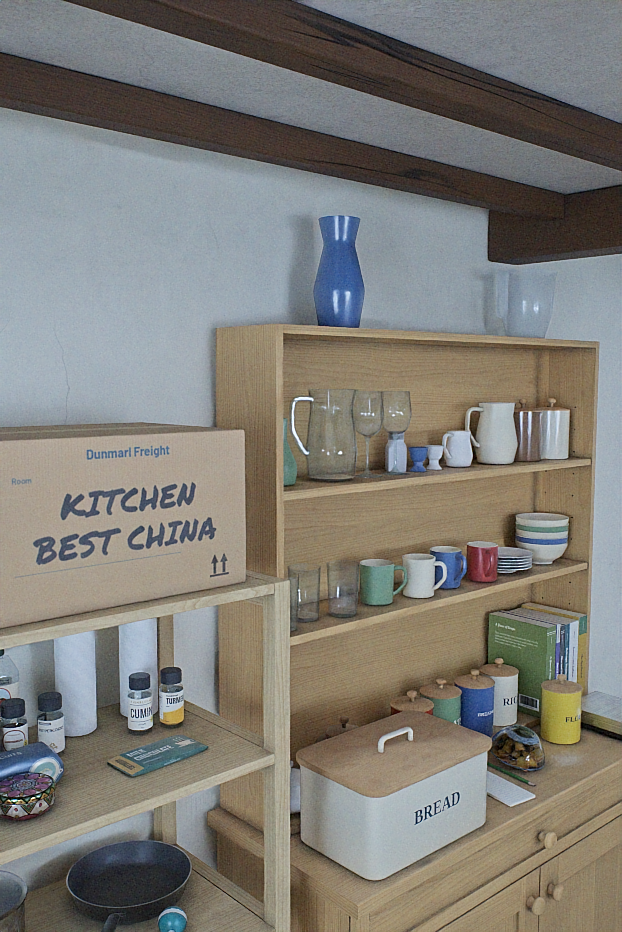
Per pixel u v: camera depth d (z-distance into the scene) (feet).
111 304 5.665
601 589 10.004
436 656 7.983
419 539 7.705
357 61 3.940
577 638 8.251
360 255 7.101
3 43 4.181
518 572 7.969
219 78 4.663
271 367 5.716
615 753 7.419
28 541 4.083
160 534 4.557
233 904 5.390
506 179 6.975
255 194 6.360
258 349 5.802
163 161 5.839
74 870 5.527
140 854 5.817
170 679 5.382
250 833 6.102
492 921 6.397
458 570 7.344
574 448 8.442
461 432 7.382
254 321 6.441
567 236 7.533
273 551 5.825
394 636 7.583
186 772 4.807
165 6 3.297
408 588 7.025
